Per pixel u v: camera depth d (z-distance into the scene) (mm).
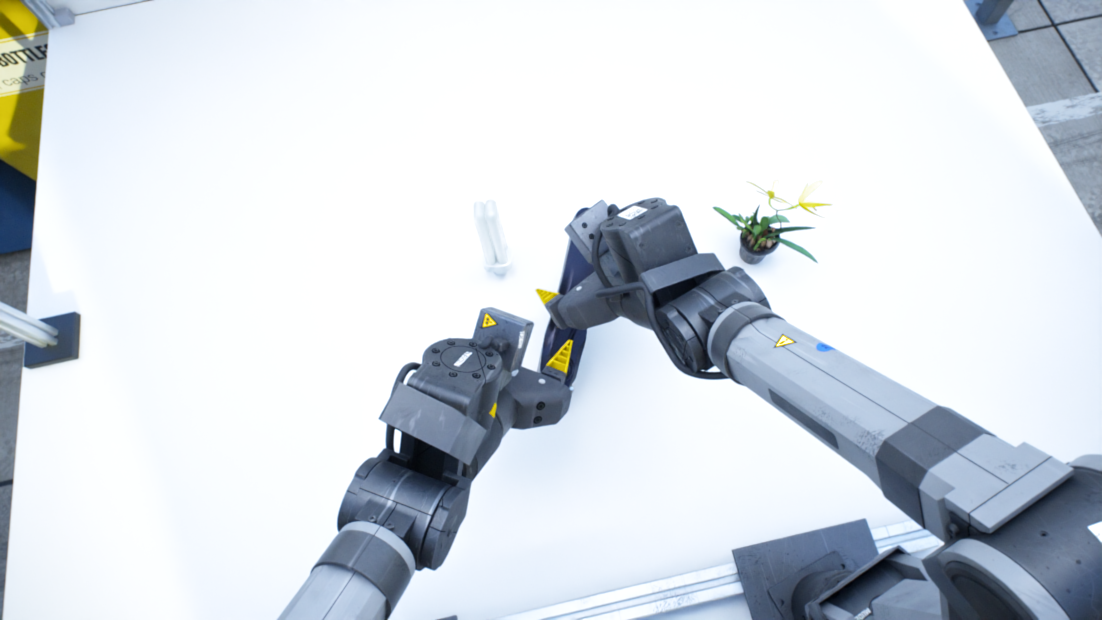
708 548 725
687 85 947
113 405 815
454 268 860
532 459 768
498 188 900
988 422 759
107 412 812
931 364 786
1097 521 283
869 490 738
